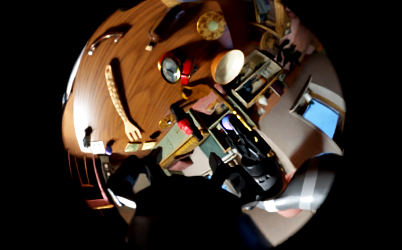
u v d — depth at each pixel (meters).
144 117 0.264
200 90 0.307
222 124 0.211
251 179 0.075
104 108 0.127
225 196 0.054
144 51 0.115
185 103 0.357
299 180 0.078
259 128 1.119
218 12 0.096
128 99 0.174
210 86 0.364
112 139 0.208
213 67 0.228
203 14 0.091
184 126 0.277
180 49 0.162
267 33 0.474
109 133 0.183
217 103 0.891
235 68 0.295
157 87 0.215
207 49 0.201
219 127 1.231
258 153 0.151
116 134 0.212
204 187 0.055
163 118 0.338
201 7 0.074
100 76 0.073
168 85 0.235
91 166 0.483
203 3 0.063
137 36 0.076
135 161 0.072
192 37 0.147
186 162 1.467
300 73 0.827
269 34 0.493
